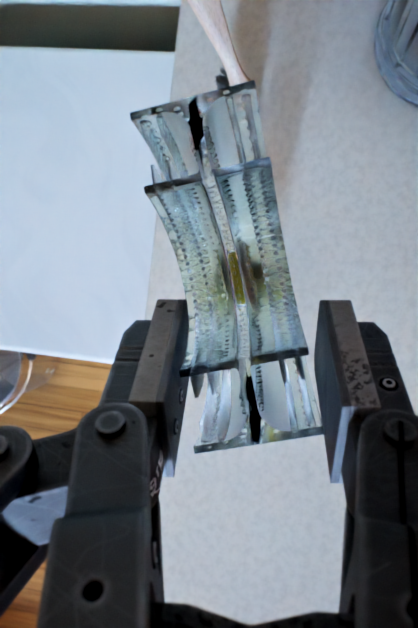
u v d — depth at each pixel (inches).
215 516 10.75
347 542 3.47
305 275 10.46
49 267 23.05
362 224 10.28
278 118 10.54
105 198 22.63
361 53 10.29
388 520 2.74
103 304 22.65
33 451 3.32
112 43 27.22
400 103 10.17
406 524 2.70
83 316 22.79
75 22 25.52
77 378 48.55
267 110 10.58
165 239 10.92
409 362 10.14
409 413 3.38
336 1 10.36
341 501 10.35
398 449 3.13
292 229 10.50
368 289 10.27
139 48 27.43
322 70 10.41
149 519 2.92
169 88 22.18
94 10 24.26
